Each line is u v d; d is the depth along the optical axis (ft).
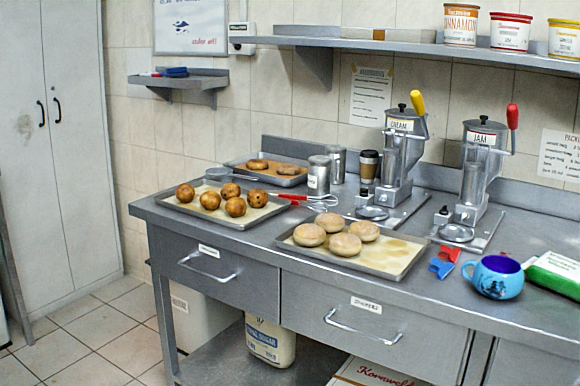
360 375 5.240
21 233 7.053
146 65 7.300
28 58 6.506
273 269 3.915
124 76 7.678
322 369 5.611
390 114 4.495
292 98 5.974
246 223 4.099
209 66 6.579
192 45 6.595
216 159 7.009
